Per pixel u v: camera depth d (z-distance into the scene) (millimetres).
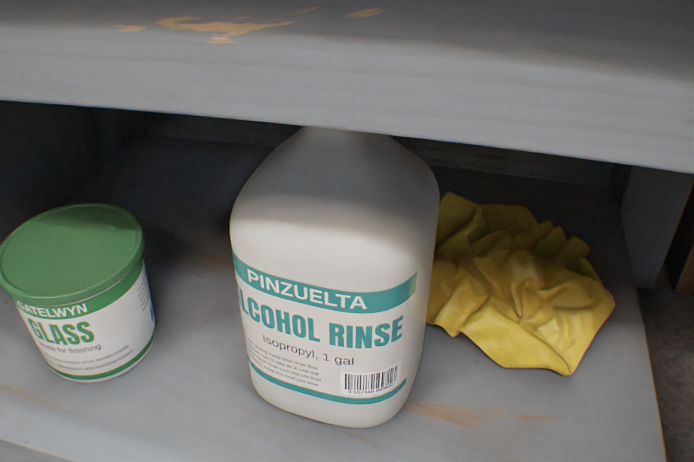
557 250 715
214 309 673
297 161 449
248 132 997
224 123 996
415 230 451
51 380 593
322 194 440
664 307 864
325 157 443
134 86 264
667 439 691
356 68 237
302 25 231
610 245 755
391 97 241
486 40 219
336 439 546
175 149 939
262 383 558
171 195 843
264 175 464
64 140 867
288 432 552
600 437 540
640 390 580
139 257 560
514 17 212
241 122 988
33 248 561
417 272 467
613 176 875
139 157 922
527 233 723
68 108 864
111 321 556
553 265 664
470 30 218
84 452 530
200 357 620
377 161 450
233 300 684
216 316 665
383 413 542
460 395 582
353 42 231
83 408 568
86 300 525
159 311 670
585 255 681
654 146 228
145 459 527
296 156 450
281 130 981
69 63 264
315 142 446
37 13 251
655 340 815
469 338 639
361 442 543
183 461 526
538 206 820
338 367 500
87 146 927
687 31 199
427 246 476
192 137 1026
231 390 588
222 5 233
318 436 548
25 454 543
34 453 536
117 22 246
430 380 597
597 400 573
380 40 228
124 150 939
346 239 433
